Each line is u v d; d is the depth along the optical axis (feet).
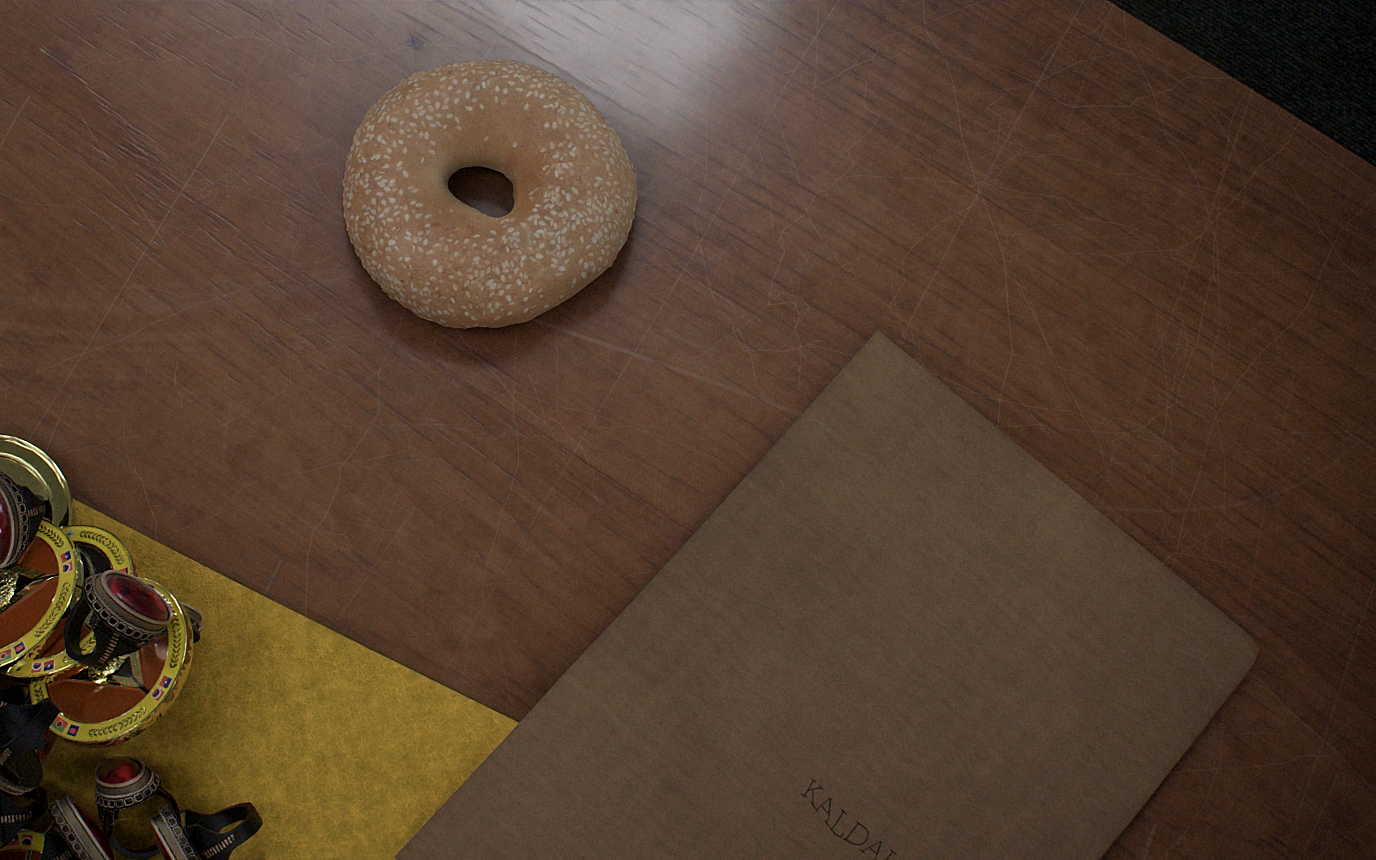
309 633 1.943
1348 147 5.284
